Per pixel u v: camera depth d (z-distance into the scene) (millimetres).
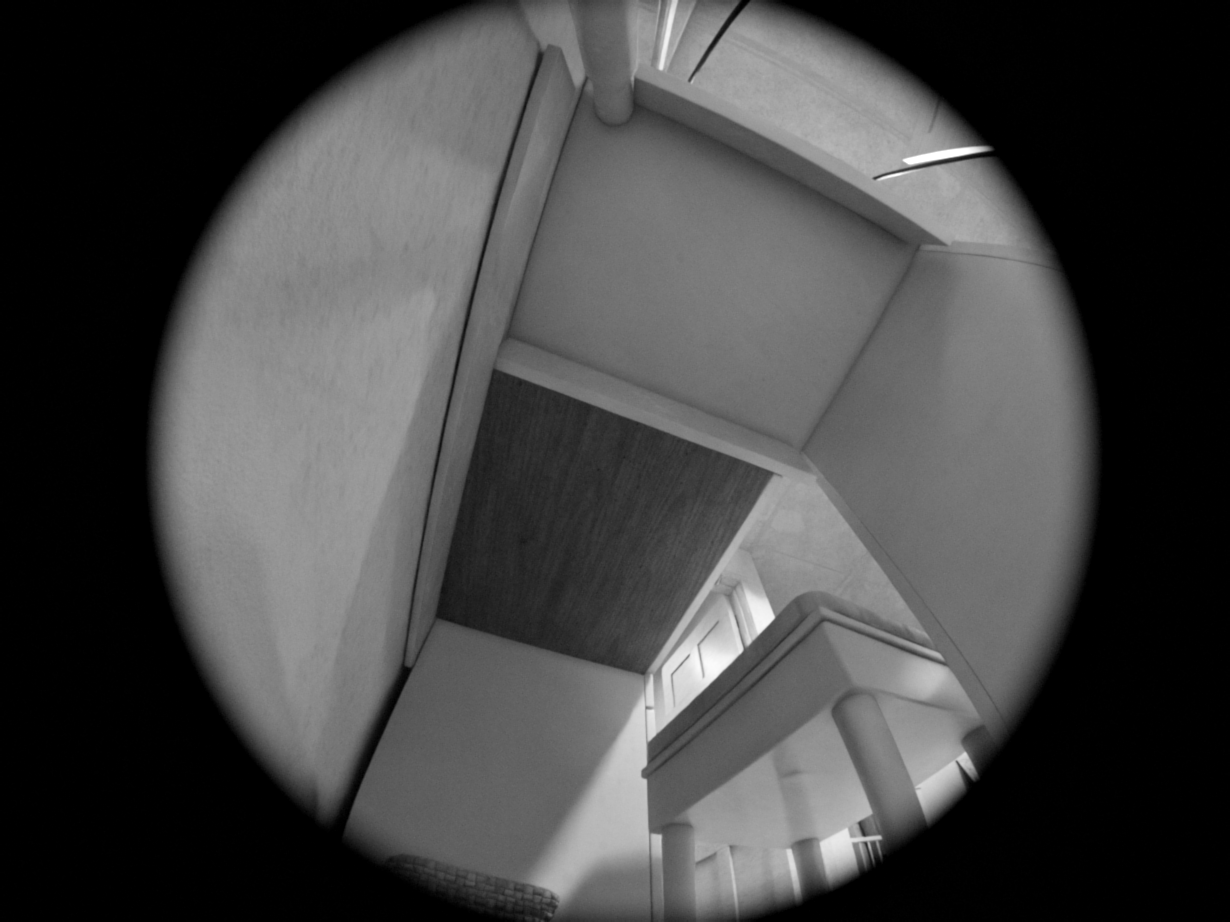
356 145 153
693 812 464
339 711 374
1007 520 323
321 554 256
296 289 156
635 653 762
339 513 266
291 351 167
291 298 155
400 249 228
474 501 614
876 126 1746
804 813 476
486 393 533
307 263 156
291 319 160
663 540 643
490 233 358
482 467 588
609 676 762
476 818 487
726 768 433
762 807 461
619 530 635
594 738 648
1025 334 349
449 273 315
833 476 585
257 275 131
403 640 590
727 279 571
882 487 487
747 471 587
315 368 189
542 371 529
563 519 627
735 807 459
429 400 376
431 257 273
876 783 286
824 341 607
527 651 743
